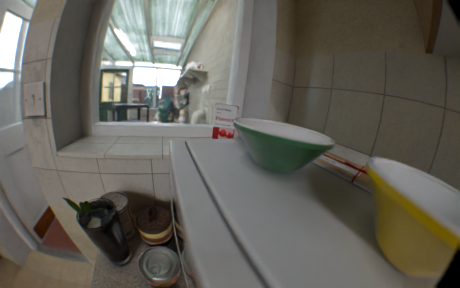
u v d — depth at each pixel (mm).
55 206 224
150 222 244
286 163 138
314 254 52
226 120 425
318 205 99
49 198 211
